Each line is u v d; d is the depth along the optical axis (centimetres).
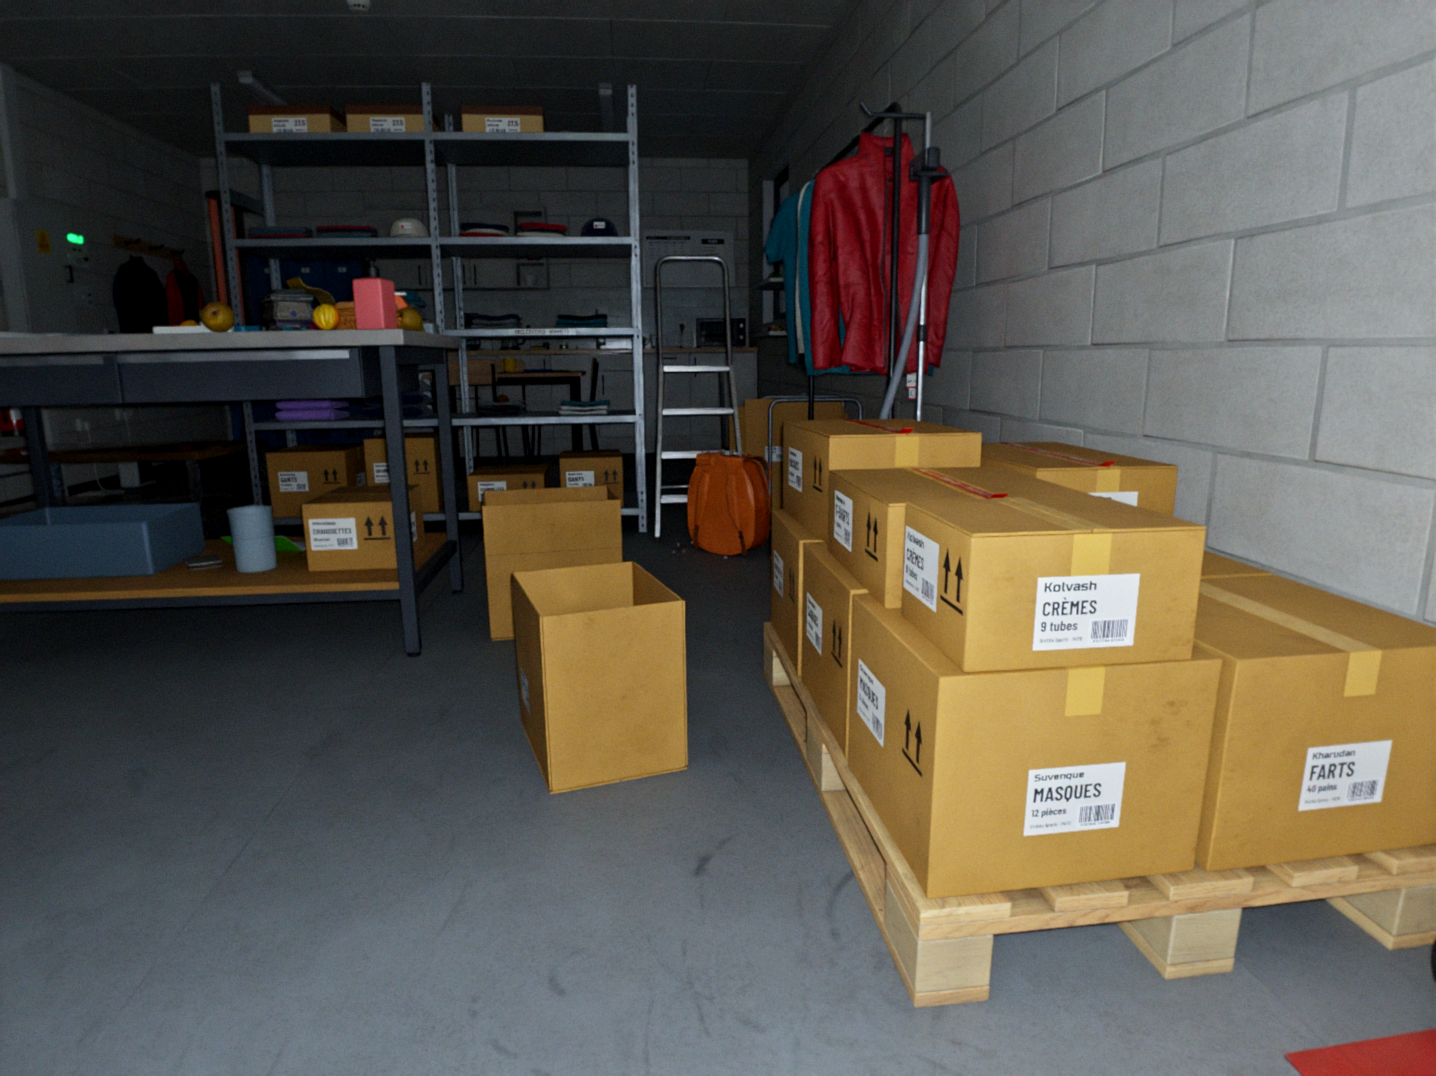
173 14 418.2
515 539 248.3
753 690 213.5
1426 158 121.2
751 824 151.7
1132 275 196.8
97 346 208.0
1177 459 183.3
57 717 197.8
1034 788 104.9
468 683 219.5
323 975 113.7
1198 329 174.5
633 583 198.1
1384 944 115.7
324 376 221.3
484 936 122.0
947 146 305.0
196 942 119.9
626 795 162.3
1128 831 108.3
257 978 112.9
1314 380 144.8
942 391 319.4
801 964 115.9
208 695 211.7
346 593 234.2
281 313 215.6
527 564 250.6
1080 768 105.1
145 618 276.8
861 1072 97.6
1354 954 114.4
